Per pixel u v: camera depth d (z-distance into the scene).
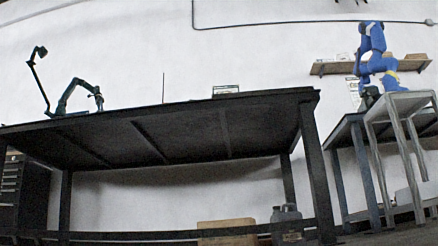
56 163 2.444
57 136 1.774
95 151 2.240
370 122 1.810
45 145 2.016
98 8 3.702
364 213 1.823
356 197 2.458
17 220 2.045
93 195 2.620
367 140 2.551
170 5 3.575
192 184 2.614
